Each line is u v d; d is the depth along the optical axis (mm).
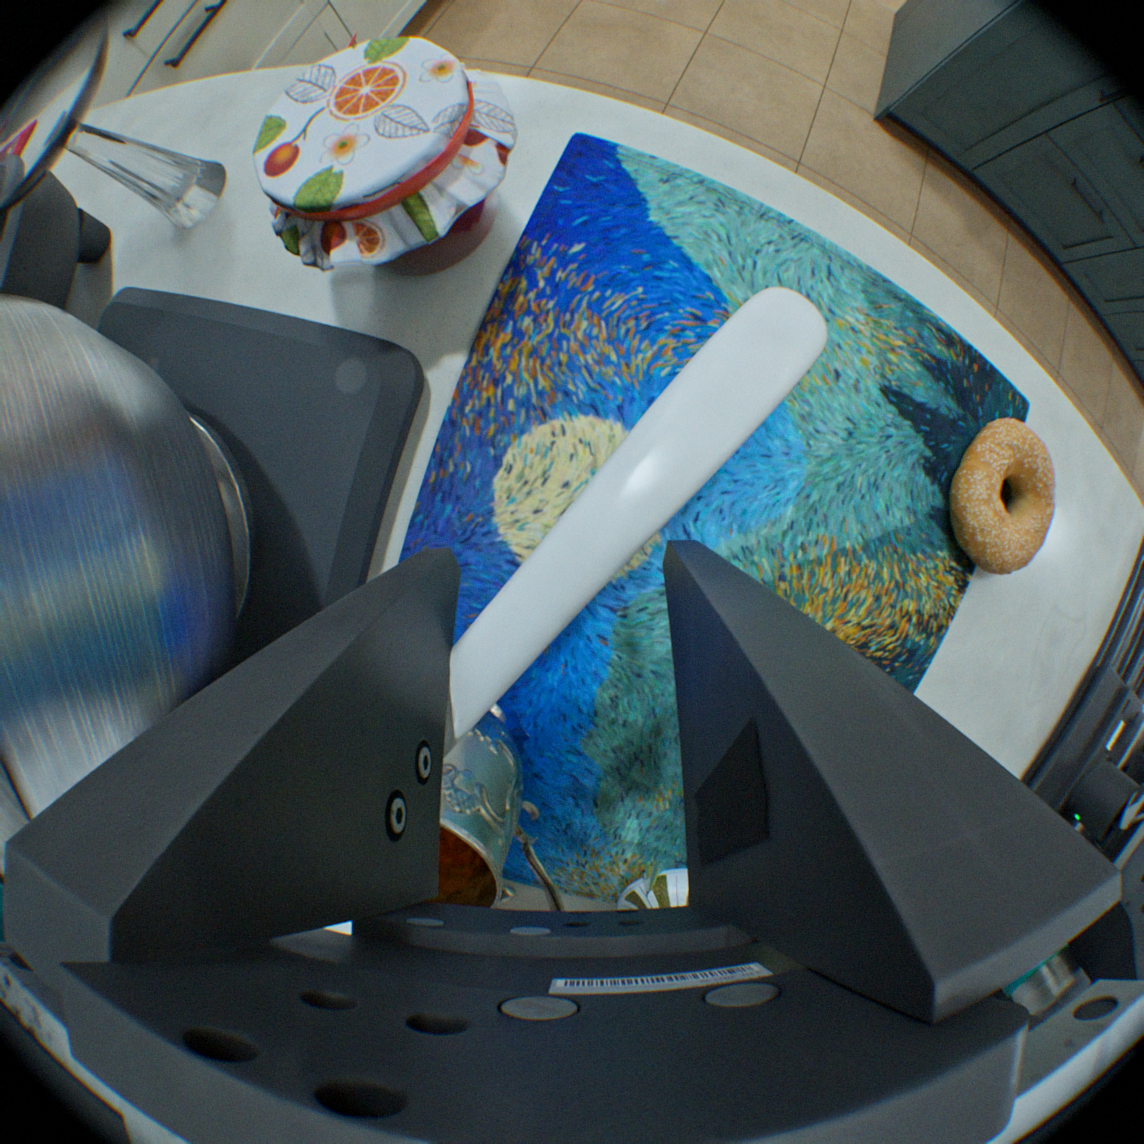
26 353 51
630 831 269
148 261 174
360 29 551
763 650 52
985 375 192
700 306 190
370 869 54
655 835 270
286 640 59
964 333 187
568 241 183
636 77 806
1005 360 189
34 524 52
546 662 237
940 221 877
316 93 84
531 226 181
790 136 843
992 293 926
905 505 213
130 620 79
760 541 219
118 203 156
